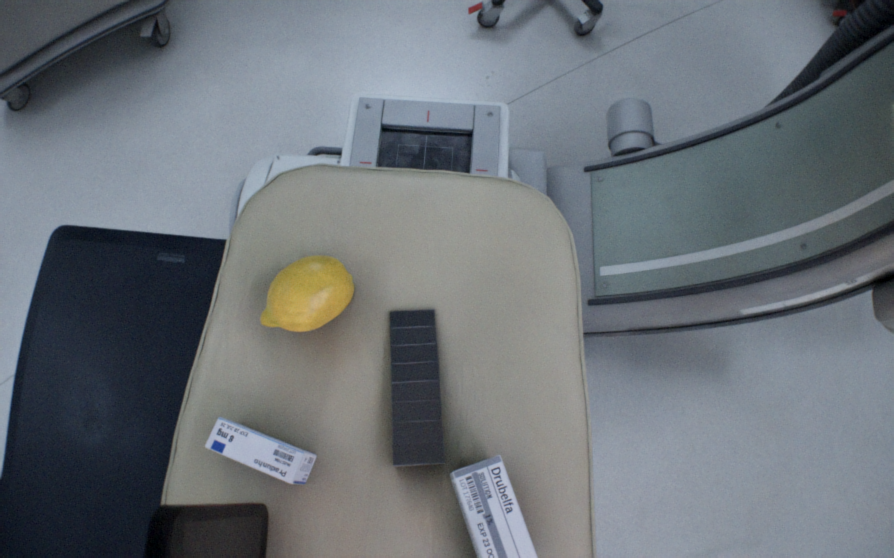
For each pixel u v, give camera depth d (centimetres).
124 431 138.8
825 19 197.7
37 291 153.5
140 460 136.2
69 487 132.7
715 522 131.0
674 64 183.0
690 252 109.6
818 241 90.2
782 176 99.4
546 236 65.4
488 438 57.0
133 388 142.9
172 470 56.4
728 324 112.6
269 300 56.7
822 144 92.1
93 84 181.8
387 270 63.9
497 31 187.9
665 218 115.3
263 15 191.3
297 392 58.8
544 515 54.3
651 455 137.7
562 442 56.9
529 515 54.4
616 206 122.5
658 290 111.4
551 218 66.4
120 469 135.2
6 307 152.1
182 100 178.0
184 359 145.8
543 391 58.8
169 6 194.4
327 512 54.5
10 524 127.4
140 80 181.6
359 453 56.5
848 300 152.0
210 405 58.3
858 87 83.4
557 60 183.3
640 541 130.2
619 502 133.7
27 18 147.8
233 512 44.0
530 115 175.2
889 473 132.4
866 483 131.5
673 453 137.8
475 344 60.7
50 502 130.6
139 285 153.5
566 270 63.9
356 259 64.4
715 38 188.0
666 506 133.1
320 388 59.0
